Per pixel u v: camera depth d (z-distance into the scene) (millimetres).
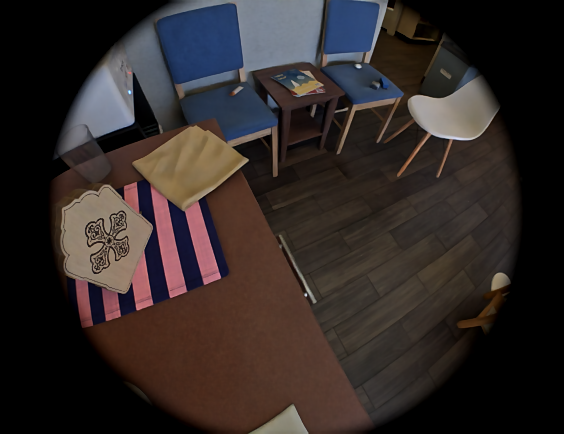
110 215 219
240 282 279
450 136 1175
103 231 210
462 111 1297
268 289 277
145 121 719
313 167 1569
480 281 1184
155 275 273
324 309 1084
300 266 1192
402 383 907
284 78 1252
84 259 185
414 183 1551
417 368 943
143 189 340
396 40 3175
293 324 257
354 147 1702
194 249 295
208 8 874
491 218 1435
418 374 927
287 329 254
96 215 198
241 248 303
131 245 260
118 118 416
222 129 1025
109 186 212
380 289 1148
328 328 1038
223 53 1073
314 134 1504
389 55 2761
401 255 1256
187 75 1068
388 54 2777
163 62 1048
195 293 268
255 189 1441
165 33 866
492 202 1515
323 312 1076
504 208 1495
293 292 277
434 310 1095
